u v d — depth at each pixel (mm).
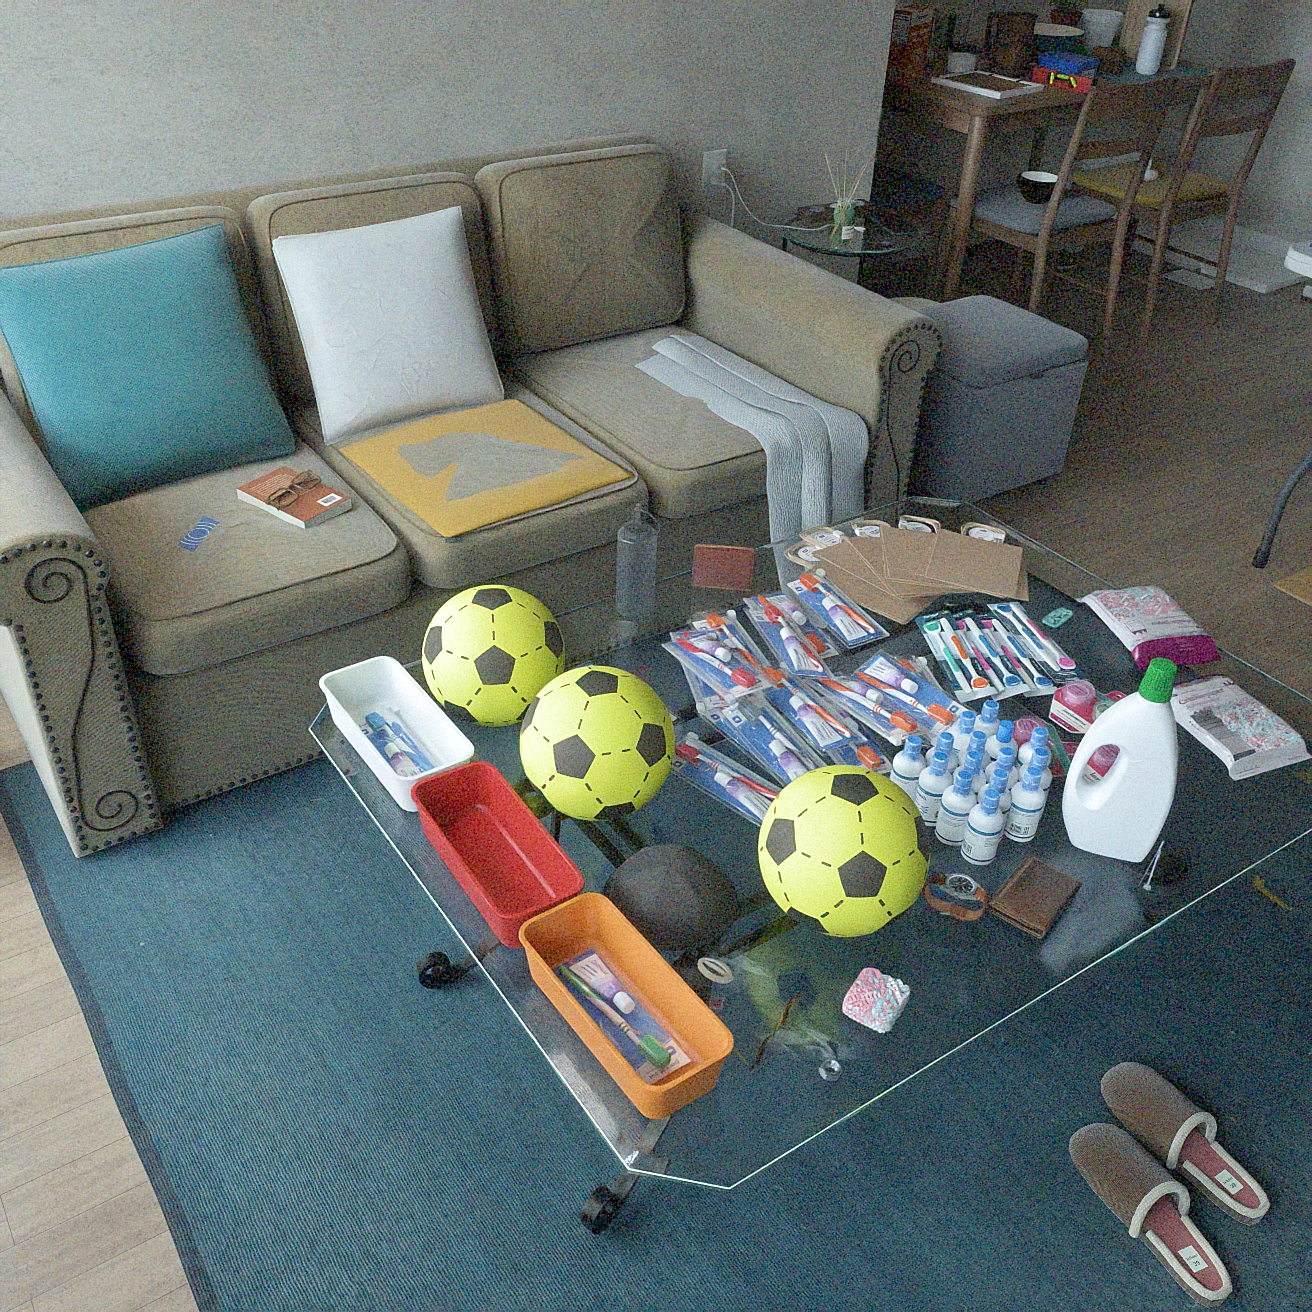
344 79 2767
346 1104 1838
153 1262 1648
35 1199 1713
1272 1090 1907
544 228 2838
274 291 2605
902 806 1481
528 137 3071
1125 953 2115
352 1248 1663
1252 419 3850
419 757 1775
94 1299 1608
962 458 3188
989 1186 1766
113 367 2303
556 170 2847
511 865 1633
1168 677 1533
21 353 2267
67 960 2027
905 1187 1760
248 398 2446
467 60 2897
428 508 2390
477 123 2983
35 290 2251
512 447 2583
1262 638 2896
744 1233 1699
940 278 4201
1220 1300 1627
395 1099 1847
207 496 2386
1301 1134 1848
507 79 2971
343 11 2698
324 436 2596
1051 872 1635
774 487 2693
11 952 2051
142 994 1978
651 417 2729
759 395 2811
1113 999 2037
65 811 2130
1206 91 4305
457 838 1670
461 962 2012
